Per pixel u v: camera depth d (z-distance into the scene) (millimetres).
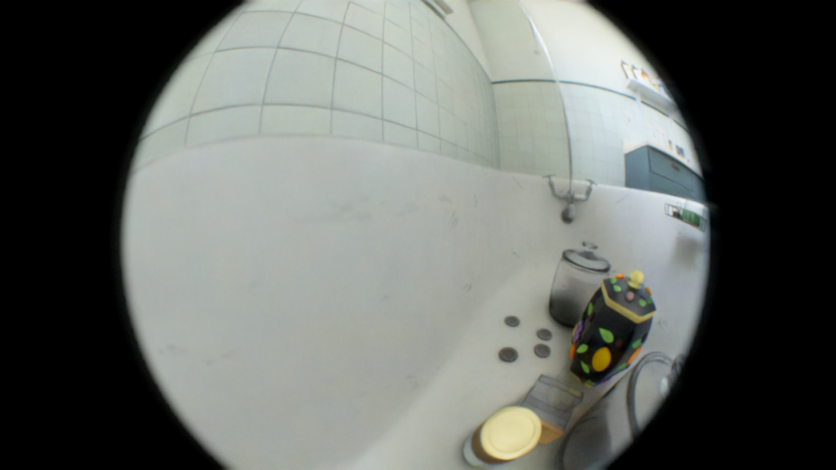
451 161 342
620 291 161
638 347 99
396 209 228
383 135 307
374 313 209
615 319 150
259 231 103
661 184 229
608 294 180
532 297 517
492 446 91
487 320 445
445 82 443
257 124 135
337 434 130
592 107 553
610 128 523
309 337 139
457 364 321
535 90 766
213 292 69
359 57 209
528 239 716
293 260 129
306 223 137
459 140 560
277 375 103
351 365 176
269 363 100
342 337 171
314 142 133
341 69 196
